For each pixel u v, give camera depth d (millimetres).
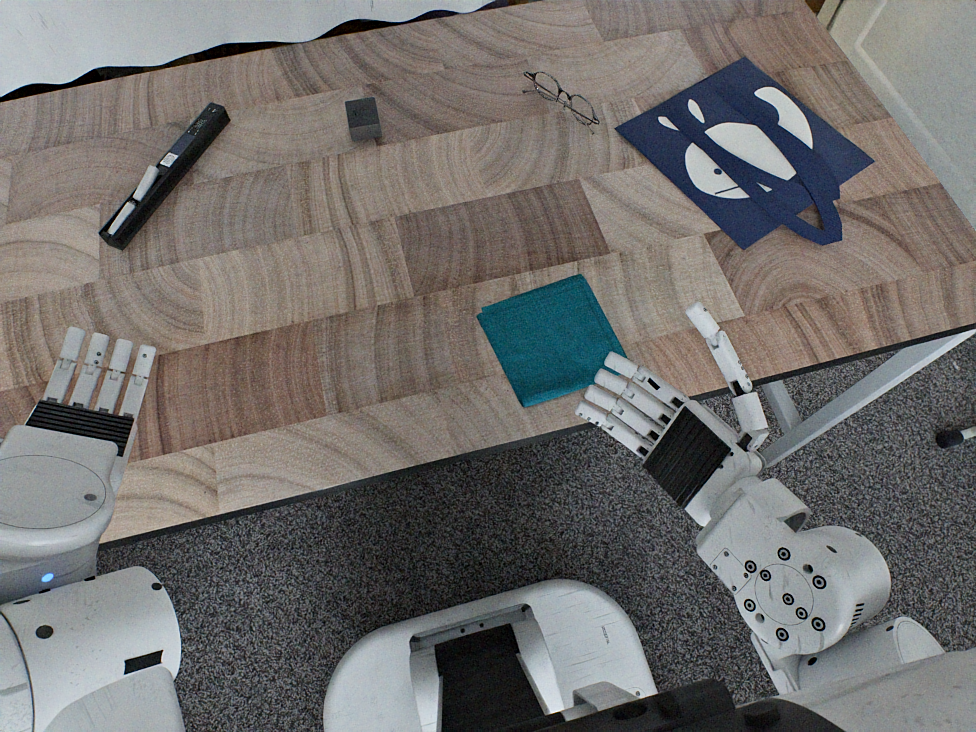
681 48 947
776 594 424
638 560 1368
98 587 334
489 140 866
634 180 835
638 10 986
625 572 1357
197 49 944
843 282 766
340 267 777
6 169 850
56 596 319
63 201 824
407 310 750
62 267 779
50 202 824
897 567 1357
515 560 1370
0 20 824
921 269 775
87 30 880
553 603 976
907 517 1404
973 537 1383
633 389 576
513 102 897
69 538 338
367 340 733
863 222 806
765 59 938
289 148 861
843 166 841
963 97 1468
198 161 852
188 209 817
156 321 745
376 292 761
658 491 1434
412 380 711
